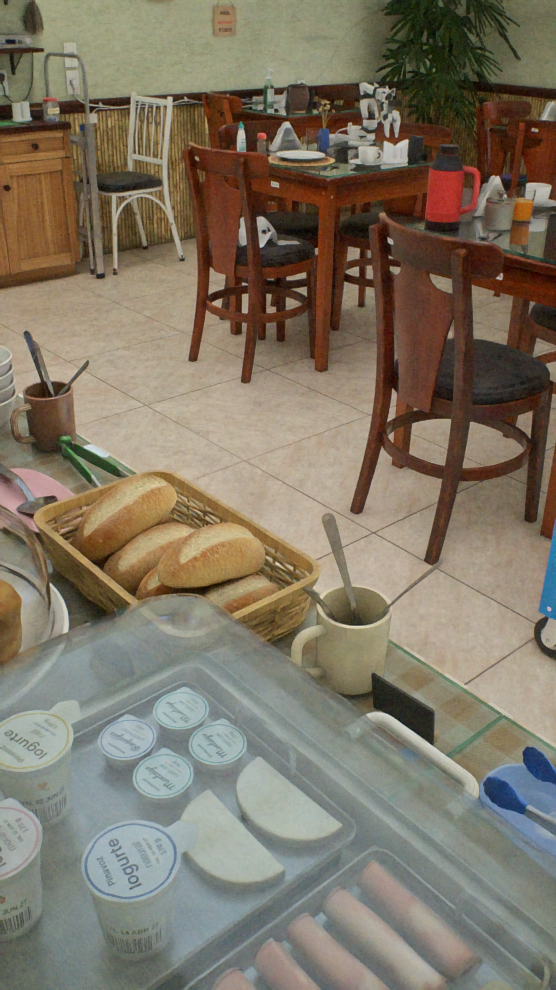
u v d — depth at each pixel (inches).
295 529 104.18
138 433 126.19
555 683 81.32
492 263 82.66
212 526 37.15
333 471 116.97
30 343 50.84
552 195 176.28
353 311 176.31
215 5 206.62
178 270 200.67
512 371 95.63
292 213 163.26
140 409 133.45
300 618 37.91
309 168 139.30
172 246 219.71
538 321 115.60
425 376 93.08
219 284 191.39
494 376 94.29
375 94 142.94
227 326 167.25
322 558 98.91
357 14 234.31
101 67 194.54
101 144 201.34
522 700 79.29
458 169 98.58
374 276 93.91
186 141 215.35
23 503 46.35
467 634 87.45
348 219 160.29
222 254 138.72
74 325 166.66
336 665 33.66
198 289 146.26
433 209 100.95
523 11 238.26
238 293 154.27
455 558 99.27
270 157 144.91
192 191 137.60
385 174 138.14
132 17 194.73
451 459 93.62
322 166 136.71
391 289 93.45
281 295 153.92
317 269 140.26
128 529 39.42
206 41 208.71
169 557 35.86
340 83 239.45
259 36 217.52
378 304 95.47
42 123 178.27
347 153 153.42
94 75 194.21
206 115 211.34
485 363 97.38
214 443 123.73
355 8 233.13
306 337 162.50
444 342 89.60
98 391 139.24
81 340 159.52
